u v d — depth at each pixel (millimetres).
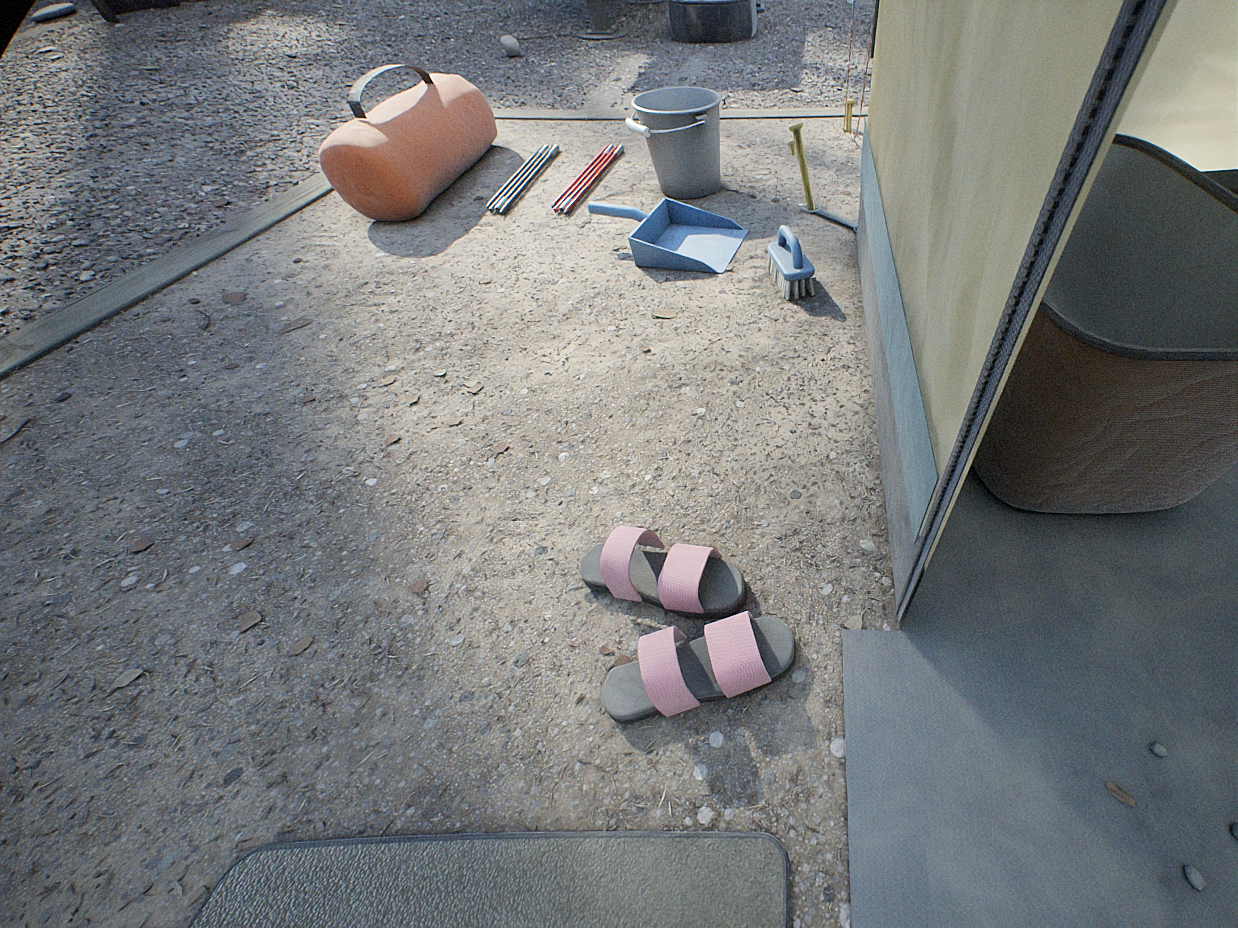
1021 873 373
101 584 558
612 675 456
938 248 374
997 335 241
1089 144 166
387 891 377
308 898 378
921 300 444
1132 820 393
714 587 511
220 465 667
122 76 1880
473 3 3005
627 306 898
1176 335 614
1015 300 215
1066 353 419
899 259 514
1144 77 800
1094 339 394
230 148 1438
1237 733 431
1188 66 788
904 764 420
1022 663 471
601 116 1634
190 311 904
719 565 528
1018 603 510
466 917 366
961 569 537
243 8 2712
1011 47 246
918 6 451
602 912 364
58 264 1020
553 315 886
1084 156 168
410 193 1104
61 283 961
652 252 963
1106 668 467
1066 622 496
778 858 380
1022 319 213
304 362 809
